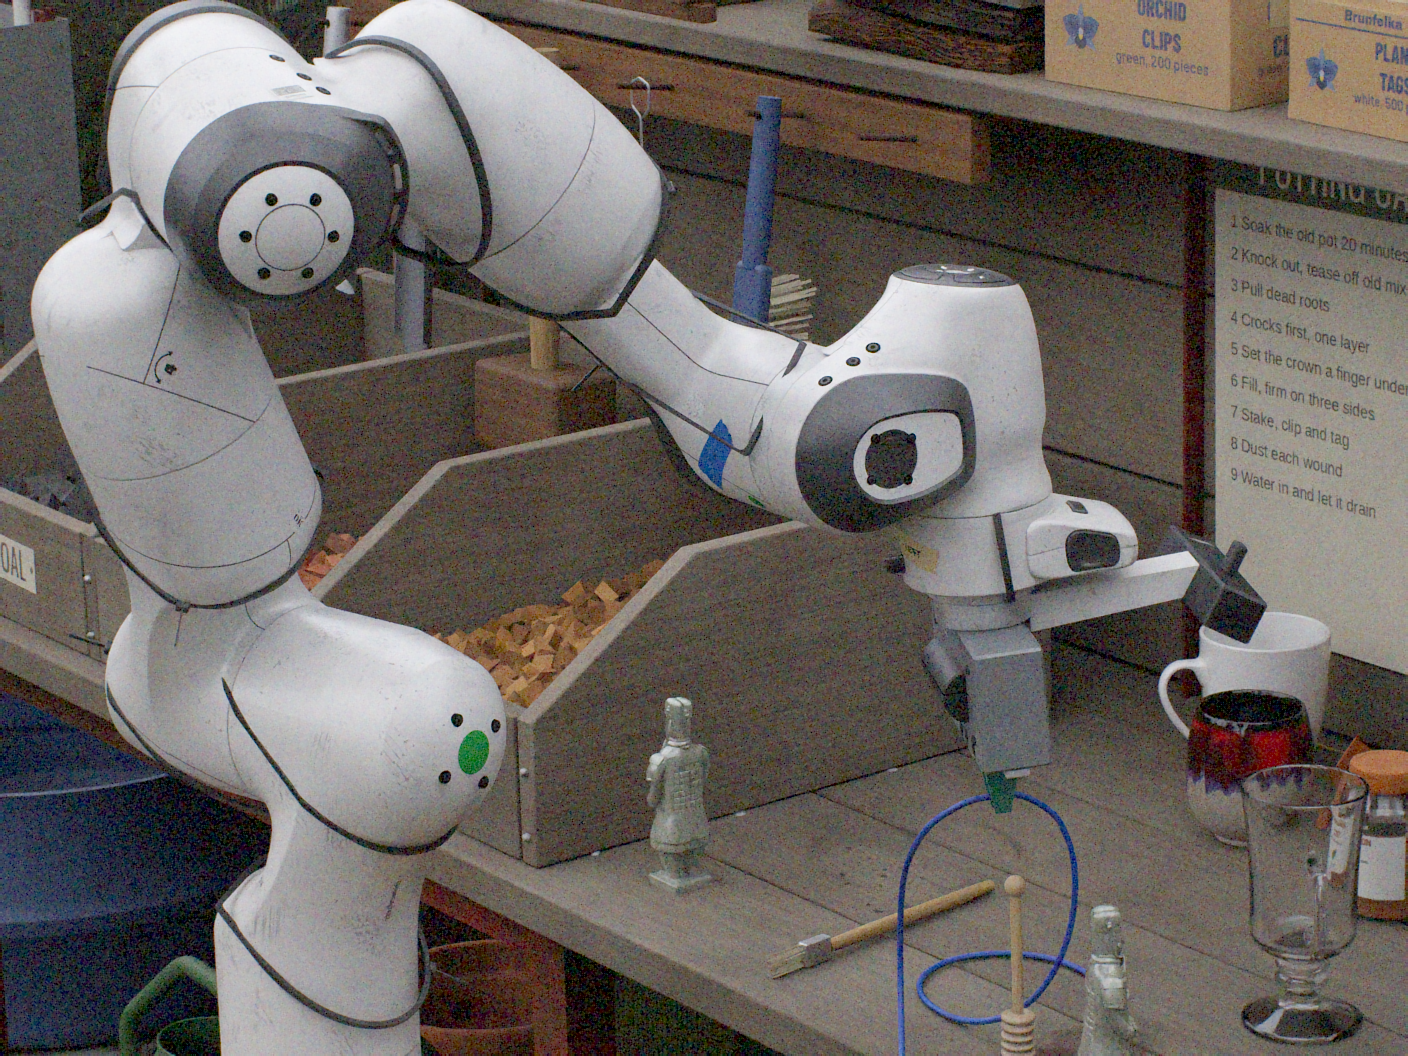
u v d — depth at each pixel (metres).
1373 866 2.647
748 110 3.047
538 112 2.120
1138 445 3.115
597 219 2.145
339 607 3.014
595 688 2.789
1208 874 2.750
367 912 2.255
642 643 2.806
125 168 2.116
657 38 3.205
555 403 3.282
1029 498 2.342
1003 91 2.890
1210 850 2.794
